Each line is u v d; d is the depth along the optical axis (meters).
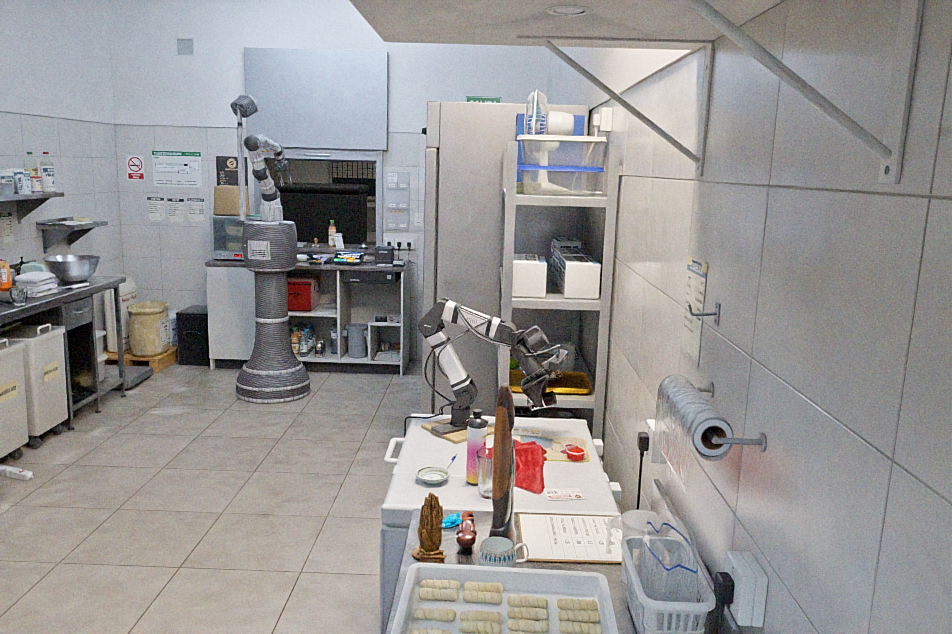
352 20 6.223
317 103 6.293
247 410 5.285
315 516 3.737
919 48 0.792
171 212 6.570
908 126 0.808
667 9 1.255
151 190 6.540
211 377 6.058
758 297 1.240
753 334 1.258
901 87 0.813
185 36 6.277
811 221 1.044
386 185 6.482
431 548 1.613
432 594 1.467
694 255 1.633
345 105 6.291
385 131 6.325
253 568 3.243
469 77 6.289
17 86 5.097
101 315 6.325
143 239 6.624
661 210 1.962
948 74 0.742
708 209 1.540
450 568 1.520
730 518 1.343
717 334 1.453
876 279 0.864
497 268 3.584
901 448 0.802
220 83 6.343
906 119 0.808
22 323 4.689
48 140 5.490
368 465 4.384
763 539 1.184
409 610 1.425
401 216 6.530
